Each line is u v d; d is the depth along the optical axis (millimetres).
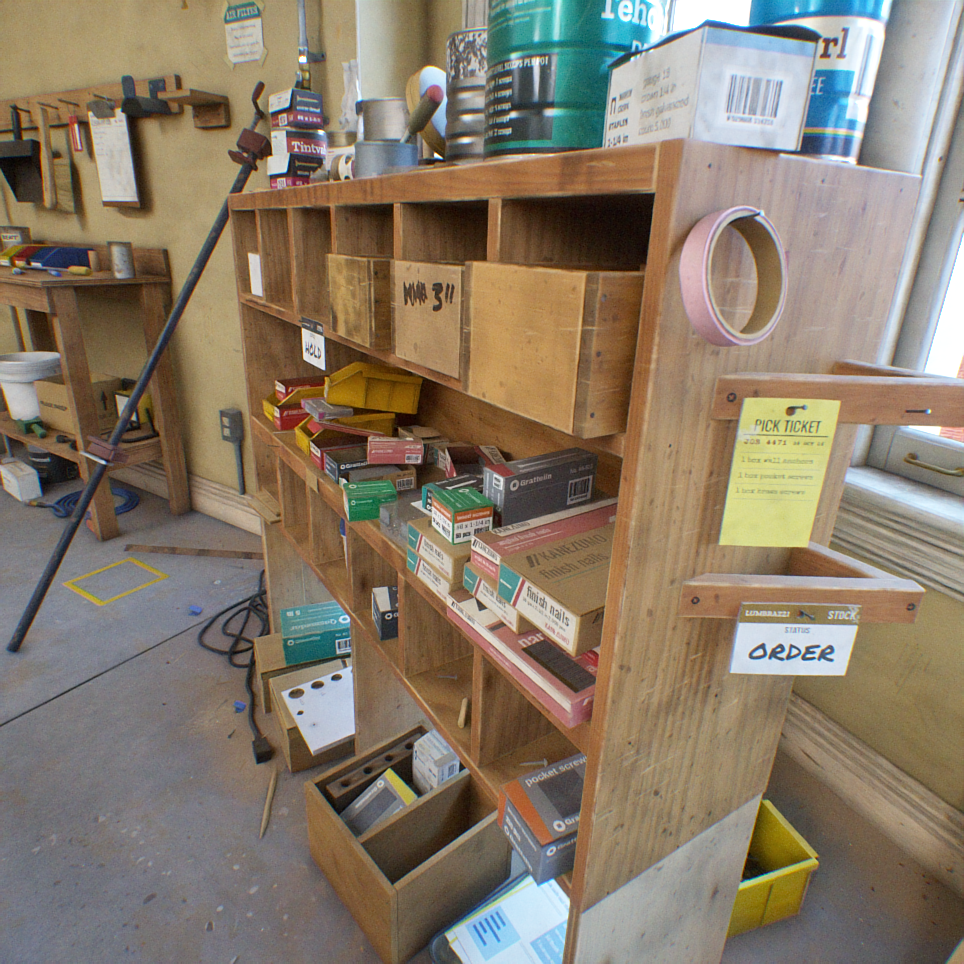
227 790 1284
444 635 970
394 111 1035
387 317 787
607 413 474
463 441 1240
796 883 1050
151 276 2215
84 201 2395
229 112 1870
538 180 518
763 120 421
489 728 786
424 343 693
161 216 2176
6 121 2492
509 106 556
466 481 927
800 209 479
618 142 497
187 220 2109
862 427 1226
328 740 1243
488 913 1008
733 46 399
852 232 524
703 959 879
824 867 1171
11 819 1205
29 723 1435
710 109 409
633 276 445
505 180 553
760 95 414
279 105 1256
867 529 1197
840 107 486
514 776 788
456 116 825
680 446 493
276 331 1473
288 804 1258
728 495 519
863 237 535
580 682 592
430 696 919
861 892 1128
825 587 556
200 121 1919
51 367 2548
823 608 556
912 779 1195
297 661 1475
